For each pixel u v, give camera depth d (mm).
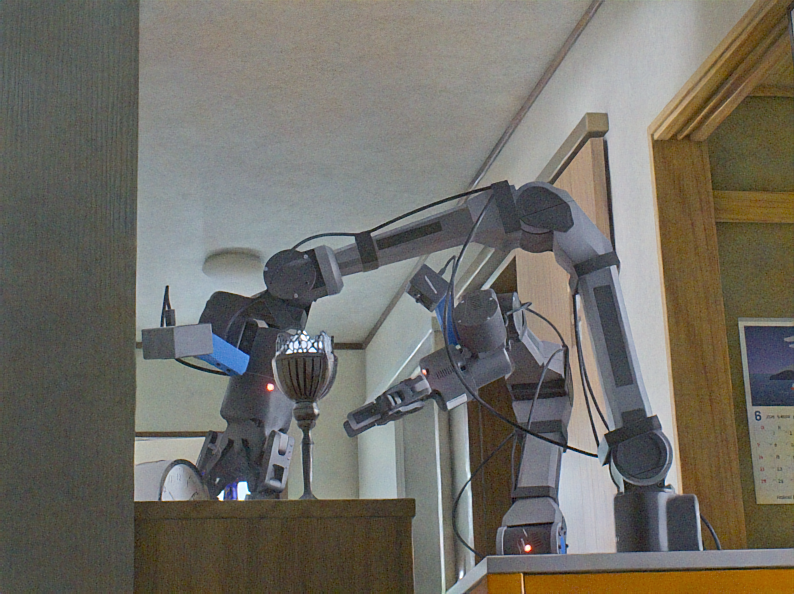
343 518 1712
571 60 5460
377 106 5893
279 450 2061
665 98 4649
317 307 7967
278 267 2148
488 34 5418
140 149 6152
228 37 5359
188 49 5425
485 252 6133
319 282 2157
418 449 7608
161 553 1671
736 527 4415
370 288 7740
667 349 4547
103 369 1256
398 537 1715
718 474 4452
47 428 1236
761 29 4114
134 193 1301
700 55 4418
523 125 5960
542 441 2797
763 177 5778
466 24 5347
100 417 1244
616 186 5009
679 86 4553
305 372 1787
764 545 5379
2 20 1327
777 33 4138
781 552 1872
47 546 1210
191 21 5248
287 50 5462
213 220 6850
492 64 5623
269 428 2094
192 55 5466
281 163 6330
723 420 4500
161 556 1670
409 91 5791
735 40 4201
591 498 4971
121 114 1319
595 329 2129
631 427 2069
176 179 6431
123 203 1297
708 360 4545
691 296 4594
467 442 6337
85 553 1213
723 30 4278
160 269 7374
